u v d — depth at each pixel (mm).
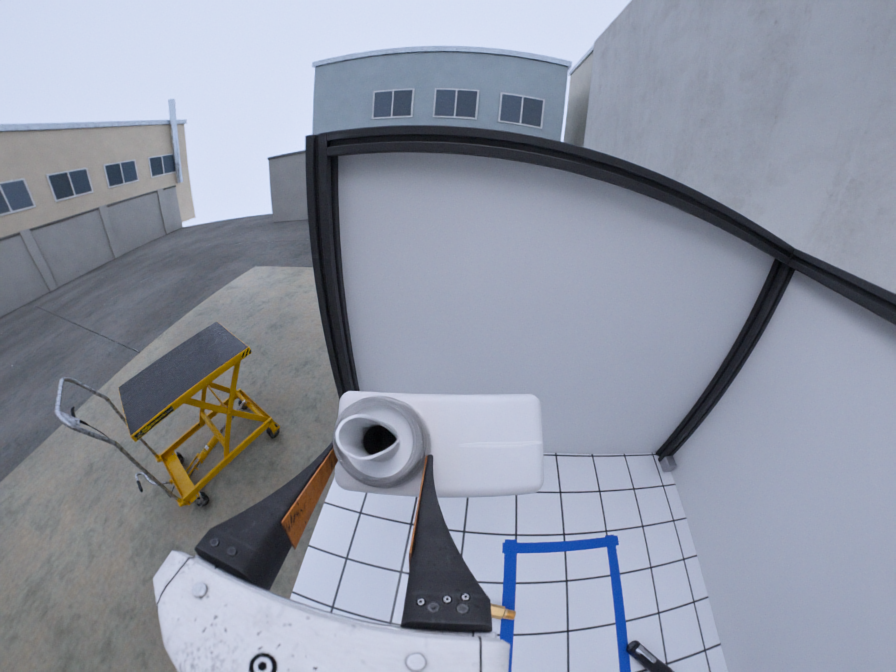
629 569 416
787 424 277
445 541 98
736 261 347
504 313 495
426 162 364
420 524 108
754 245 288
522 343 526
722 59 367
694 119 609
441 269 463
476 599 70
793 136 253
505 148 308
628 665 235
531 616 361
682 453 602
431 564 85
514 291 469
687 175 742
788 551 184
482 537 520
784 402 295
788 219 335
